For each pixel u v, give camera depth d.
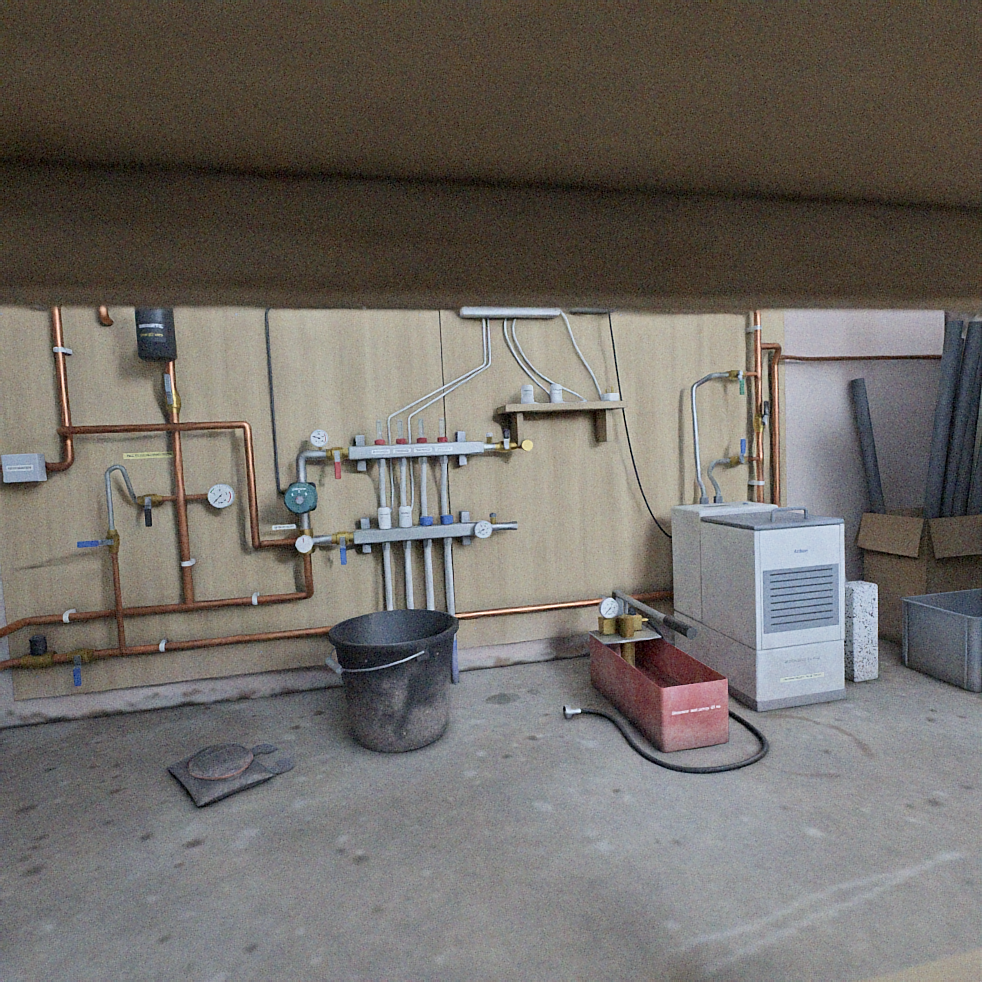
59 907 0.972
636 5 0.215
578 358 1.934
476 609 1.907
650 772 1.289
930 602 1.826
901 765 1.271
